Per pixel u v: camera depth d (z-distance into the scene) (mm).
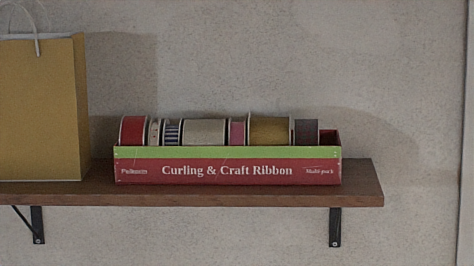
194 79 1394
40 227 1473
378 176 1412
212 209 1447
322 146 1242
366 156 1405
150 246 1471
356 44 1361
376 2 1342
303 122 1279
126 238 1471
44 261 1493
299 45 1368
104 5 1374
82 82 1339
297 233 1446
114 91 1408
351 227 1437
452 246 1433
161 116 1413
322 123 1397
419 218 1425
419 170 1404
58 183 1291
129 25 1380
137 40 1385
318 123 1272
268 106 1396
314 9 1352
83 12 1380
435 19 1342
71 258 1488
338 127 1396
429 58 1358
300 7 1353
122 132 1279
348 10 1349
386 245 1440
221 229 1454
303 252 1454
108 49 1392
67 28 1388
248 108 1399
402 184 1412
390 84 1373
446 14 1339
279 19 1360
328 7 1350
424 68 1362
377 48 1360
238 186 1259
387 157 1403
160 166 1267
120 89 1407
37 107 1277
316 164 1249
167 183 1273
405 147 1397
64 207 1465
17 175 1304
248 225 1449
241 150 1252
